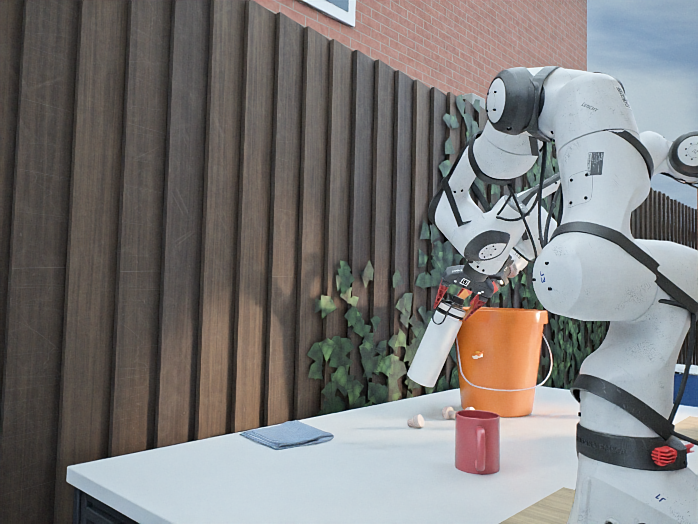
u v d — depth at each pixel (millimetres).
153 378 1238
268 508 864
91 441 1135
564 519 825
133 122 1202
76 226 1113
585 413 771
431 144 1993
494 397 1528
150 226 1235
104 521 955
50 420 1084
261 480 988
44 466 1074
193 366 1309
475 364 1549
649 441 718
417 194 1918
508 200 1190
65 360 1092
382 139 1796
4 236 1035
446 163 2040
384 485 978
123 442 1175
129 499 888
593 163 788
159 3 1261
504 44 6024
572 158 814
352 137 1705
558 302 734
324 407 1576
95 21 1151
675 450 711
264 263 1461
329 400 1592
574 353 2811
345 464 1089
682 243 4355
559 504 883
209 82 1345
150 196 1236
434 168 1991
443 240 2049
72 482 1019
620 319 762
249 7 1424
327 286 1602
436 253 1979
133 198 1201
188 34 1306
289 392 1512
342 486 968
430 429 1380
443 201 1297
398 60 4713
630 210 759
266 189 1470
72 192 1111
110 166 1176
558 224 864
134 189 1203
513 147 1057
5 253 1036
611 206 756
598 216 754
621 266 721
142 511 860
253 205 1429
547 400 1791
